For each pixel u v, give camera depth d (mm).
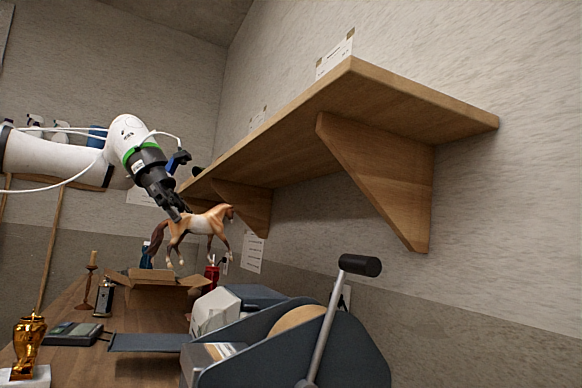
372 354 487
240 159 920
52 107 2259
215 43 2758
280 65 1527
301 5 1404
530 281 451
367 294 744
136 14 2507
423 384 577
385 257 711
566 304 411
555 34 472
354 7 998
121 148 848
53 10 2295
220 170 1103
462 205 563
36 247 2175
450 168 597
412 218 597
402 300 650
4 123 2067
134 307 1187
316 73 1161
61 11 2314
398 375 630
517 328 456
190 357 421
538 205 457
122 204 2403
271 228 1317
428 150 624
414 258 639
